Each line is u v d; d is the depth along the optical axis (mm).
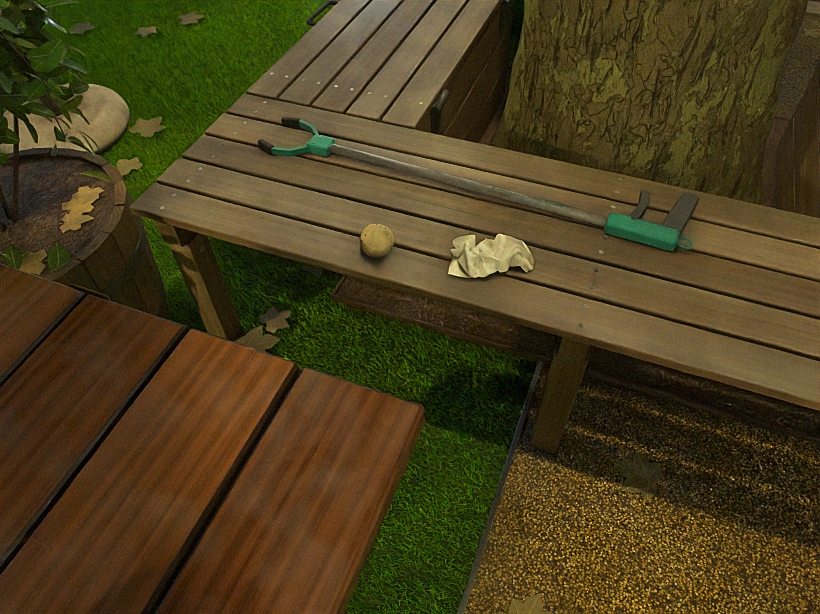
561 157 1458
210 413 559
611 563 1196
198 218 1190
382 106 1428
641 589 1164
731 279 1066
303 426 549
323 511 499
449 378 1490
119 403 567
